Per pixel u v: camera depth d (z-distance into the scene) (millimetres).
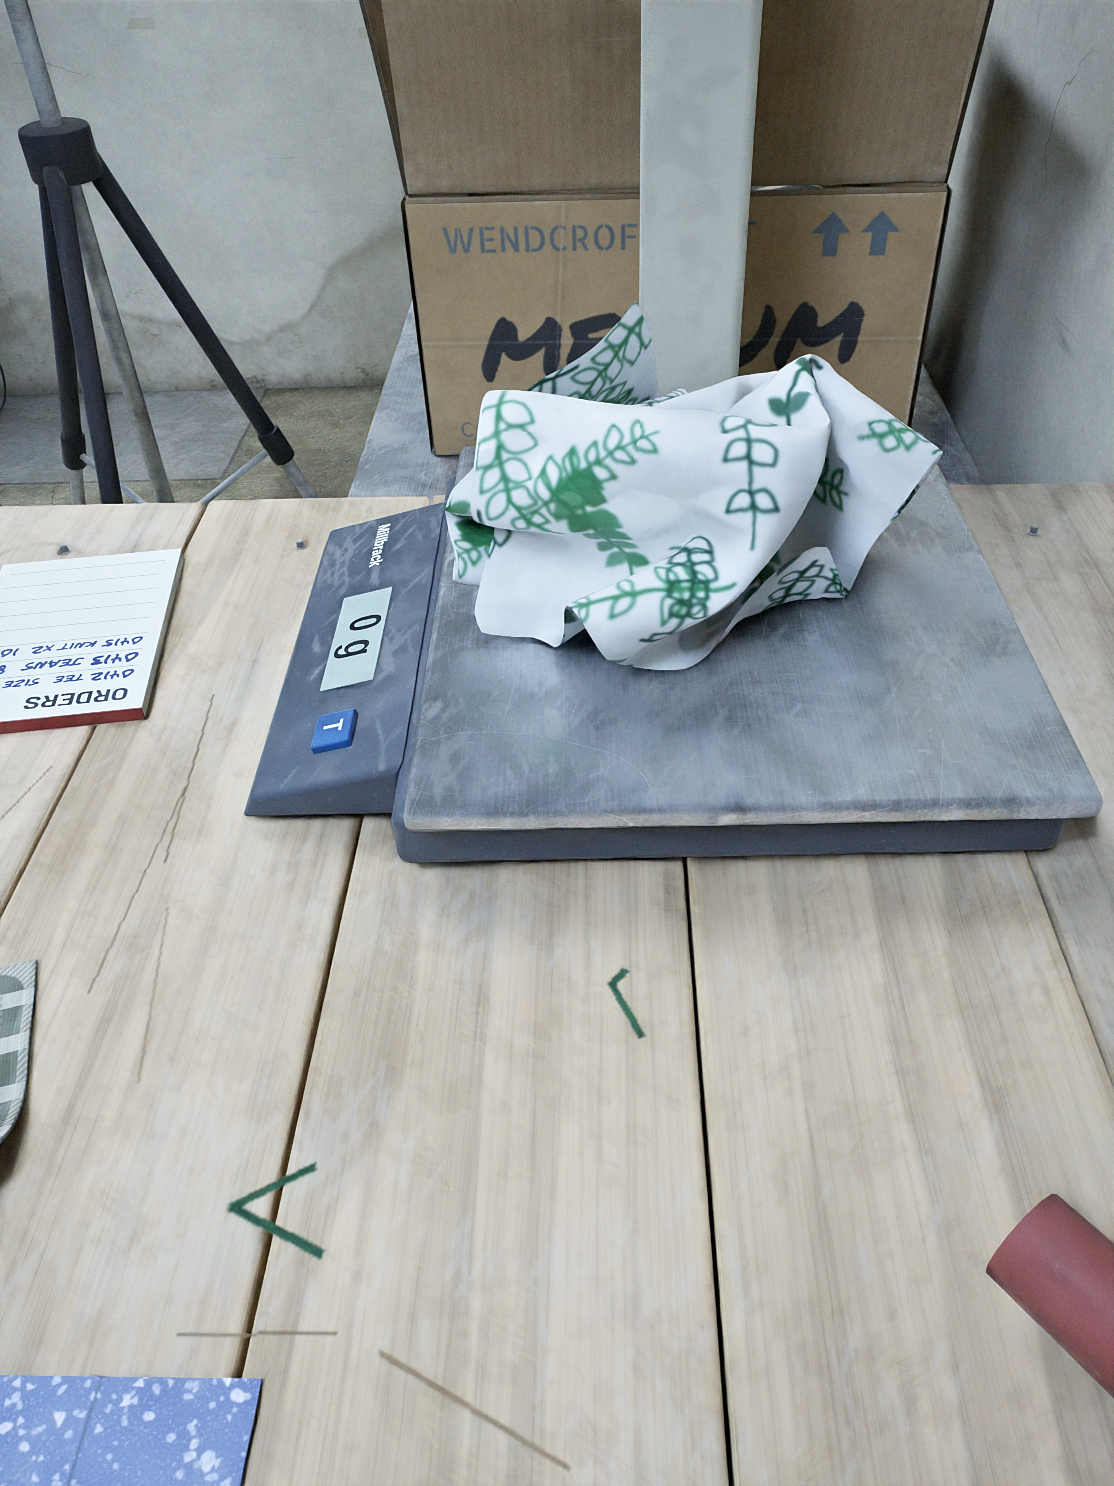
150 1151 386
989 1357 327
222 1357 336
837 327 830
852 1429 315
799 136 747
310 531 685
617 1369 329
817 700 474
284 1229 363
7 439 2776
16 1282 355
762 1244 354
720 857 475
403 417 974
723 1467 310
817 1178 369
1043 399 826
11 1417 324
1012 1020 411
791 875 466
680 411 448
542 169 772
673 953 440
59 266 1512
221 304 2798
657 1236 358
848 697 474
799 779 439
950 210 1043
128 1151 386
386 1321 342
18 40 1307
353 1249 358
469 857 462
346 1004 428
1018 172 871
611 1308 342
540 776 446
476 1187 372
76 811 512
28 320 2836
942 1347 330
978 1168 370
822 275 807
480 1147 383
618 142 756
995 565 630
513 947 445
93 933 458
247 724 552
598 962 438
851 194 771
